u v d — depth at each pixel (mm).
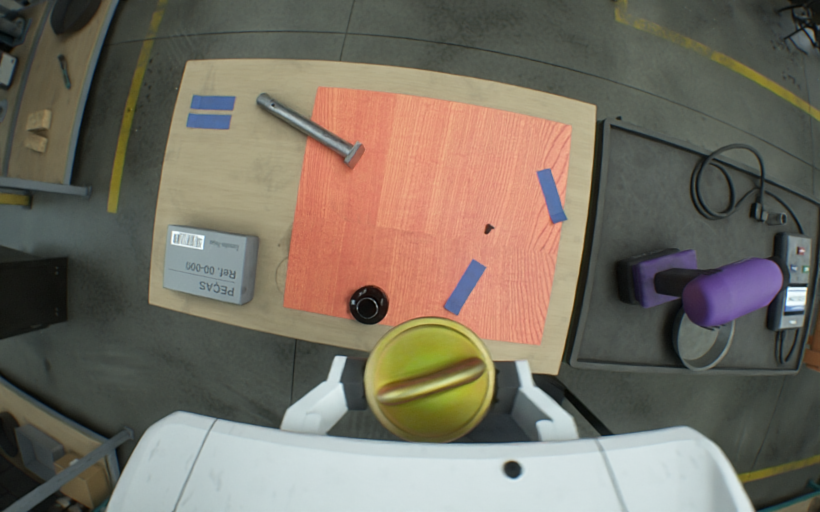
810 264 508
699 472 75
